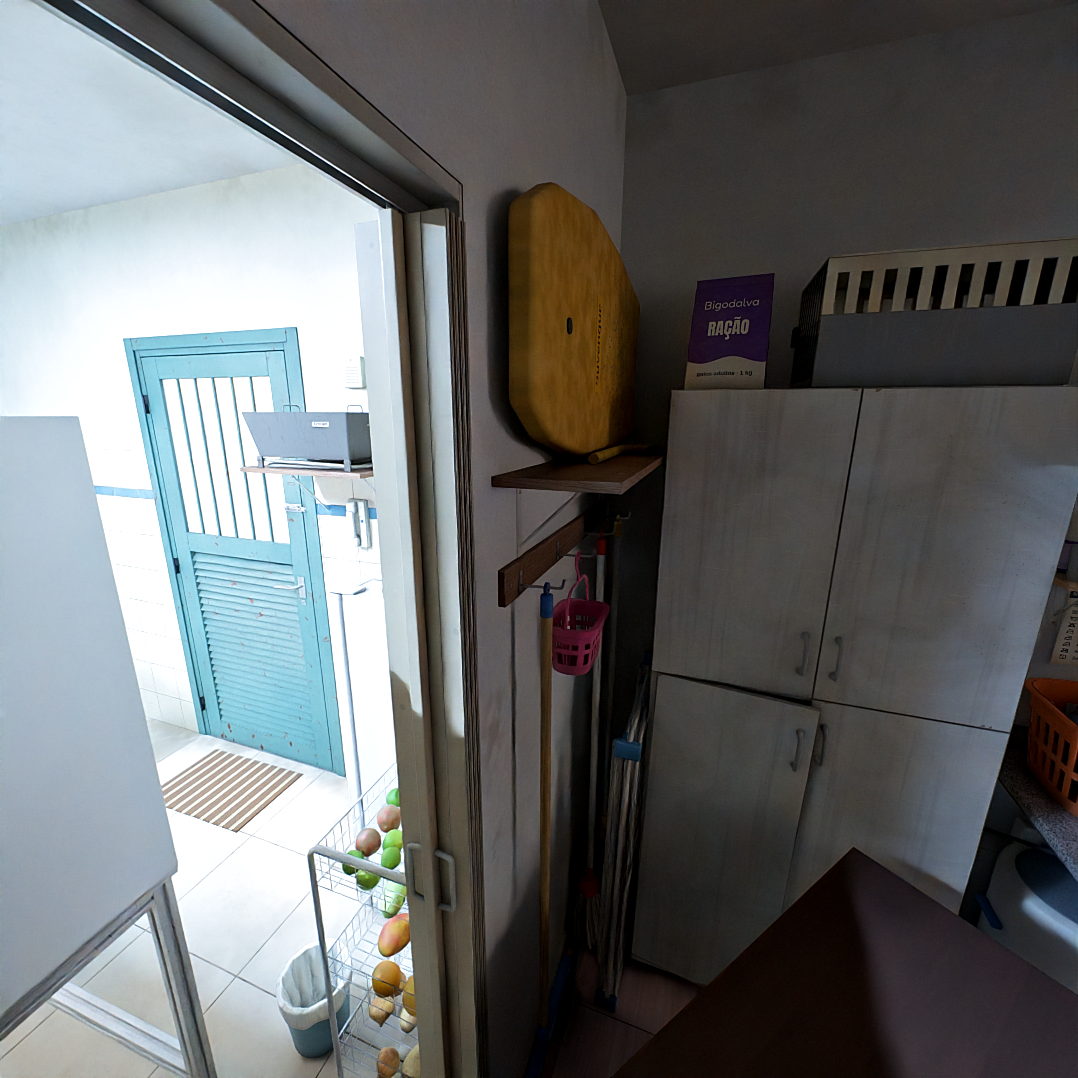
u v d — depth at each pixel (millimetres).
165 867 1100
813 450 1116
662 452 1377
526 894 1235
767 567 1208
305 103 450
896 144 1280
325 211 1871
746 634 1264
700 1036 806
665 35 1223
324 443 1753
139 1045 1307
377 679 1561
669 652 1346
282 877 2025
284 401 2149
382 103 501
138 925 1833
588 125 1140
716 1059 777
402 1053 1470
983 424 1002
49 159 1839
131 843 1026
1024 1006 850
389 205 612
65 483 868
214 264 2102
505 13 724
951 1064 773
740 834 1375
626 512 1751
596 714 1490
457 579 727
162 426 2441
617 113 1374
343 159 523
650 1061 774
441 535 718
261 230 1985
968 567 1068
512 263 729
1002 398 983
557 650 1131
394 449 684
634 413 1661
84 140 1710
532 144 856
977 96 1210
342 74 450
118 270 2295
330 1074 1422
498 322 795
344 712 1648
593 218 969
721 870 1426
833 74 1290
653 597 1791
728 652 1291
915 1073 762
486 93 694
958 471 1035
